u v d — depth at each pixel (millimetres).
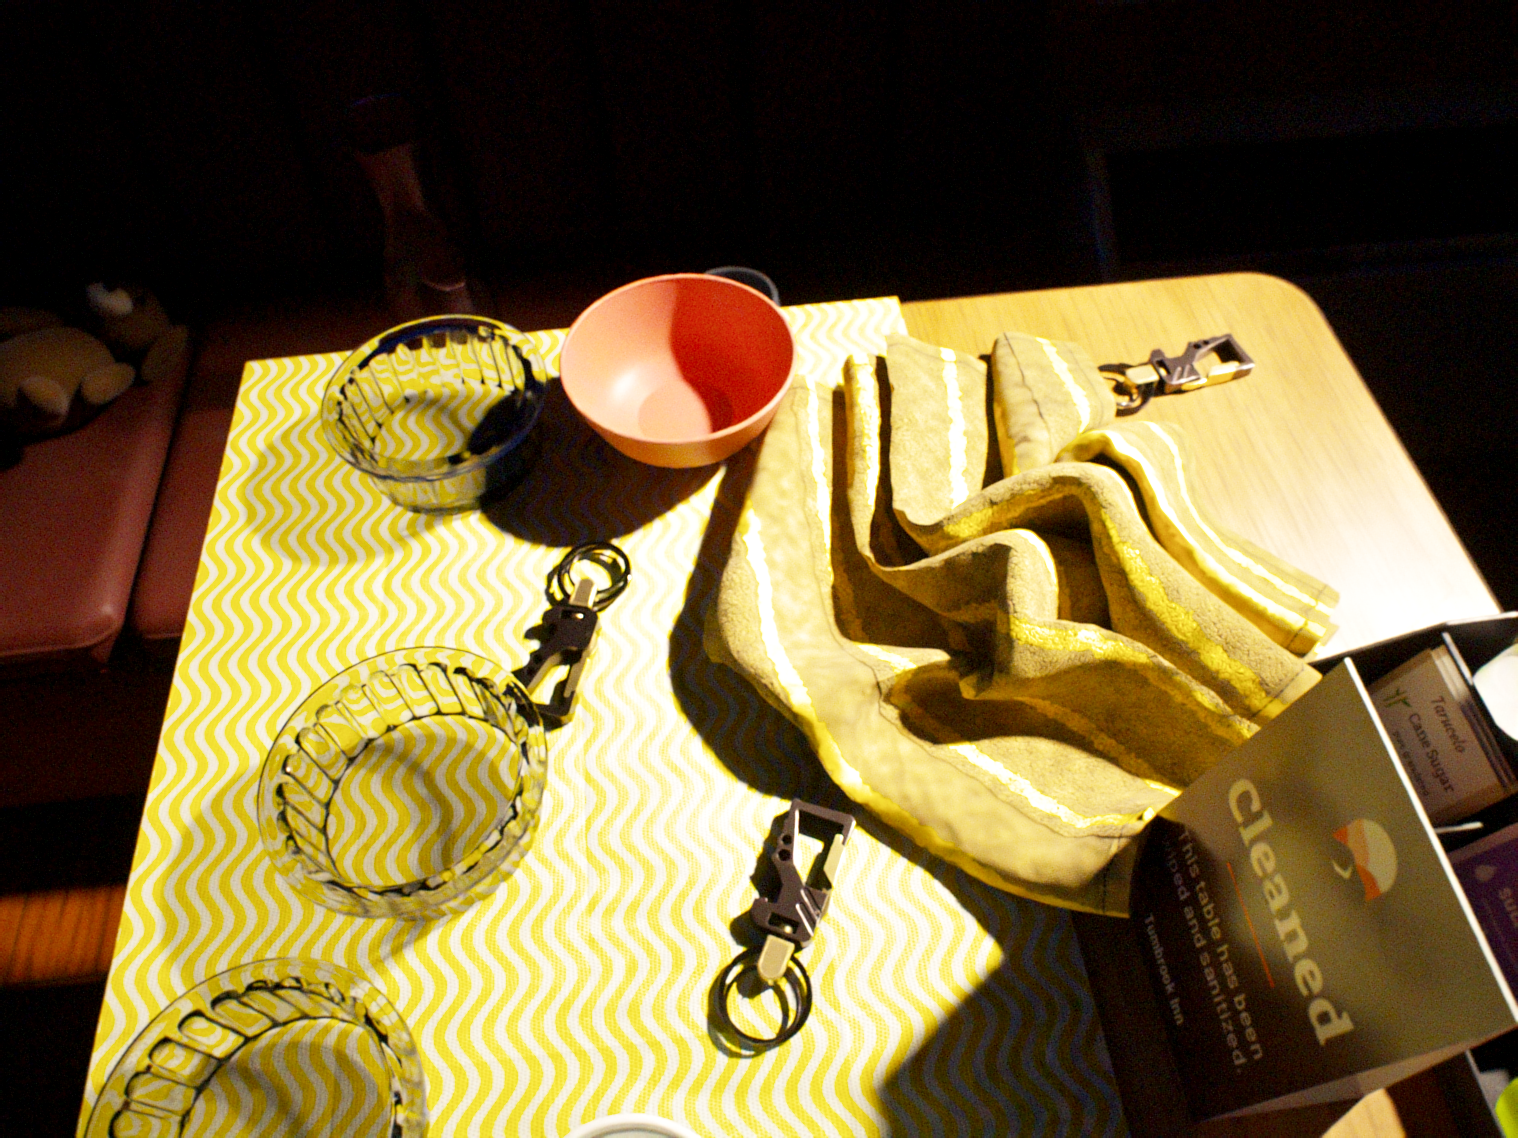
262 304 1031
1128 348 575
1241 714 414
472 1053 378
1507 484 1448
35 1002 1098
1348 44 1100
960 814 410
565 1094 369
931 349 546
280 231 1013
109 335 941
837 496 508
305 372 579
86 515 884
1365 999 286
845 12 915
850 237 1146
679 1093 369
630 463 535
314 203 1004
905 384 518
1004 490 439
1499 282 1113
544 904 408
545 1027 382
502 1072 374
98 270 1020
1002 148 1034
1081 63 1086
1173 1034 372
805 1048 376
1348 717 294
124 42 863
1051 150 1170
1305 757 311
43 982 1111
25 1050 1071
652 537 508
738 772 438
